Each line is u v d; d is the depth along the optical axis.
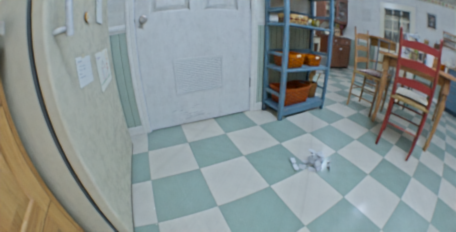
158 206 0.777
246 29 1.437
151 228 0.654
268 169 1.033
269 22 1.440
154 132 1.433
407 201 0.591
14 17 0.144
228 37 1.405
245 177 0.980
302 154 1.142
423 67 0.673
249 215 0.745
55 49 0.275
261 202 0.813
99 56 0.656
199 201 0.824
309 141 1.276
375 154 1.041
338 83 2.783
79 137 0.382
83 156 0.381
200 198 0.843
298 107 1.626
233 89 1.620
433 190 0.549
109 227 0.483
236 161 1.111
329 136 1.320
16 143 0.208
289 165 1.053
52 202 0.296
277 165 1.061
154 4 1.072
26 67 0.216
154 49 1.205
